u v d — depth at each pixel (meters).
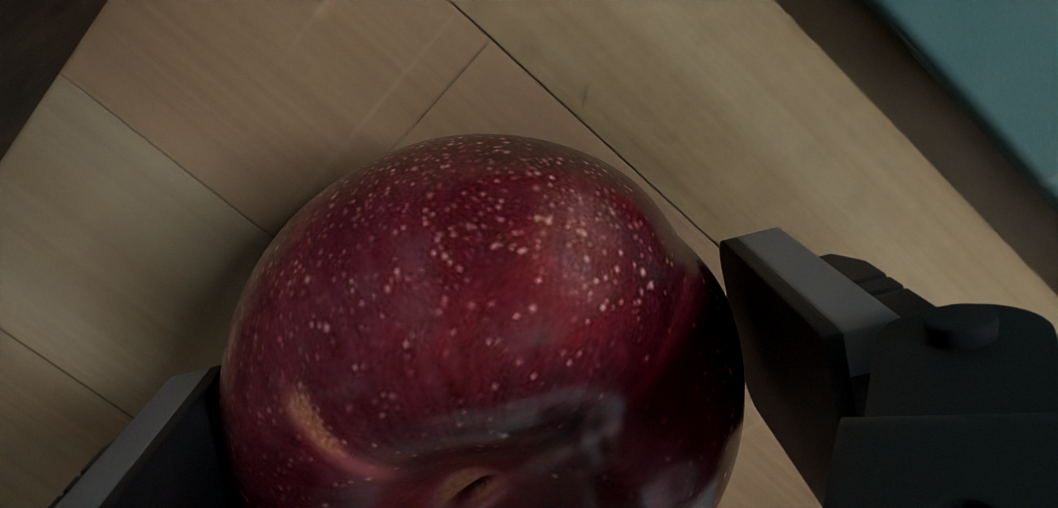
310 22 0.114
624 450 0.087
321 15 0.113
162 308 0.134
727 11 0.110
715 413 0.092
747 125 0.117
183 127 0.121
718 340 0.094
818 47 0.111
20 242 0.131
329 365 0.082
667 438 0.088
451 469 0.091
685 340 0.091
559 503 0.091
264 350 0.087
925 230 0.122
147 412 0.097
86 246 0.130
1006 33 0.102
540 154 0.092
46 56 0.106
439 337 0.080
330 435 0.083
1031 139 0.107
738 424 0.097
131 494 0.079
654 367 0.088
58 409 0.144
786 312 0.084
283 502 0.089
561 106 0.117
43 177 0.126
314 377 0.083
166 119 0.121
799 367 0.084
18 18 0.089
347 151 0.121
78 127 0.122
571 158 0.094
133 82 0.119
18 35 0.093
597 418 0.086
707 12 0.110
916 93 0.113
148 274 0.132
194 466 0.093
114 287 0.133
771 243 0.100
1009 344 0.063
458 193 0.086
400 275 0.082
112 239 0.130
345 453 0.084
